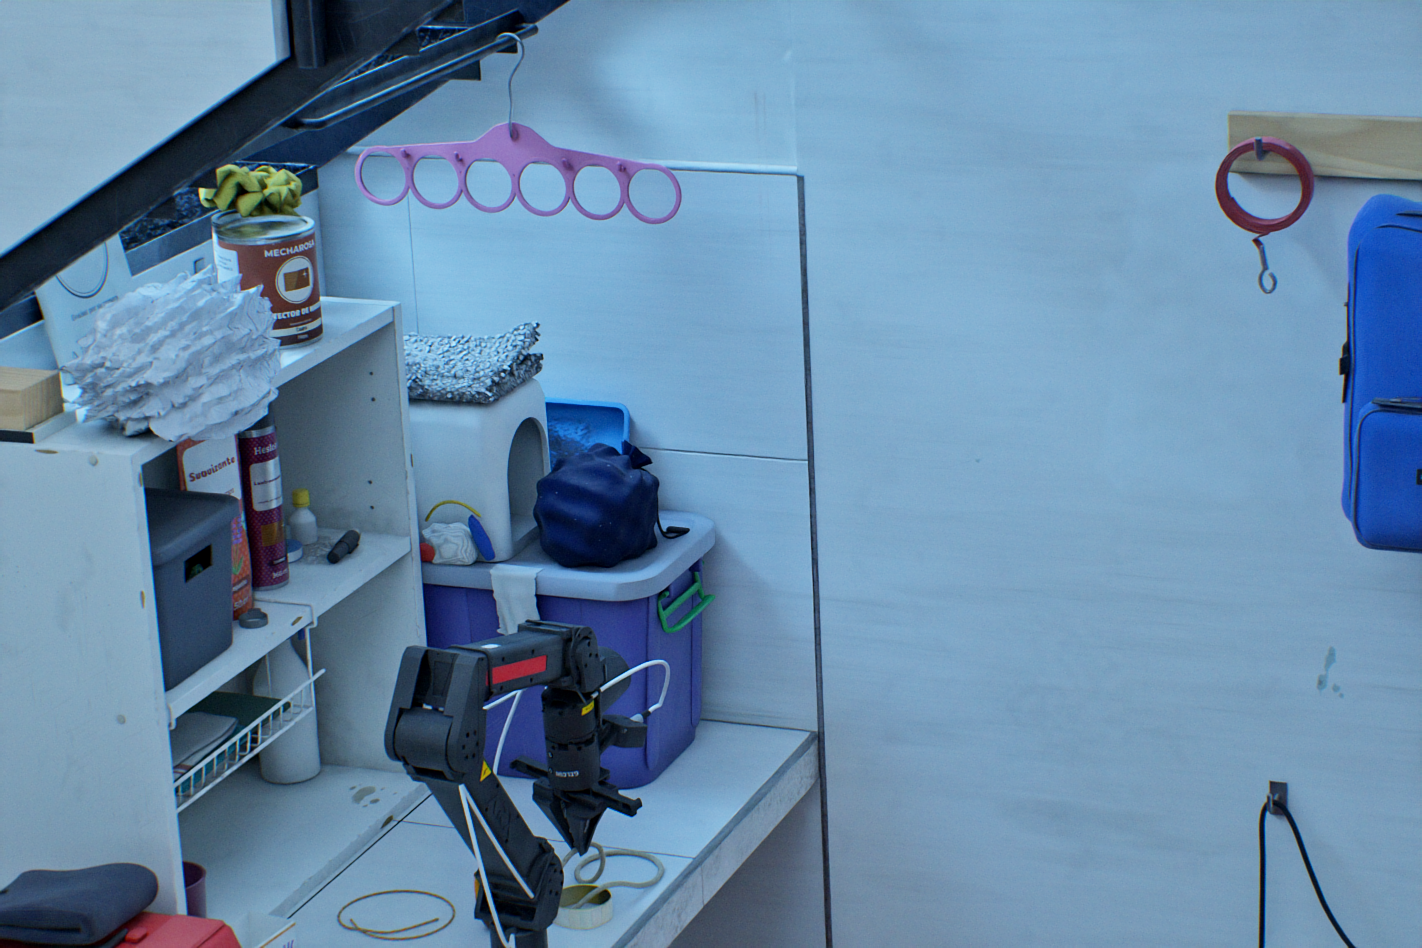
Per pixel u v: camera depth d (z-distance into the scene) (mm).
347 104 3620
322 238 4244
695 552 4052
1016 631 4053
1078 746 4069
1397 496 3596
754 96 3973
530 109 4087
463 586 4004
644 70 4015
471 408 3975
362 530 3998
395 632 4025
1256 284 3810
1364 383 3649
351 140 4139
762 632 4183
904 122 3907
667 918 3768
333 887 3819
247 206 3785
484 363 3998
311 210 4214
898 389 4013
